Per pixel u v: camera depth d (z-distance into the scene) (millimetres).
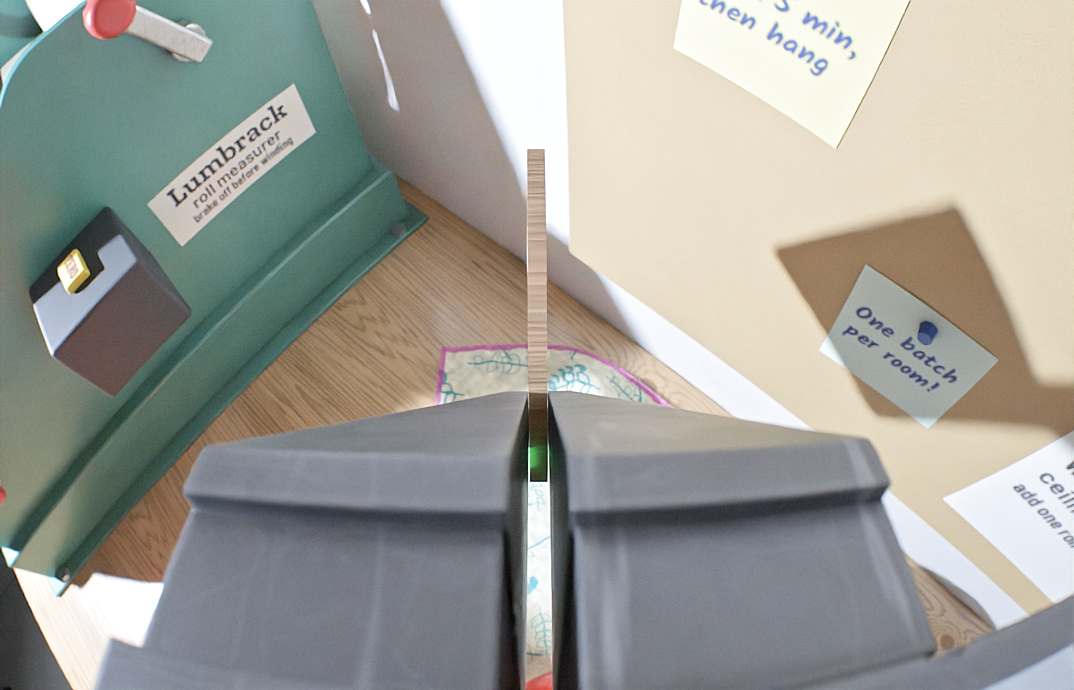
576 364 450
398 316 498
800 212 228
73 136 255
